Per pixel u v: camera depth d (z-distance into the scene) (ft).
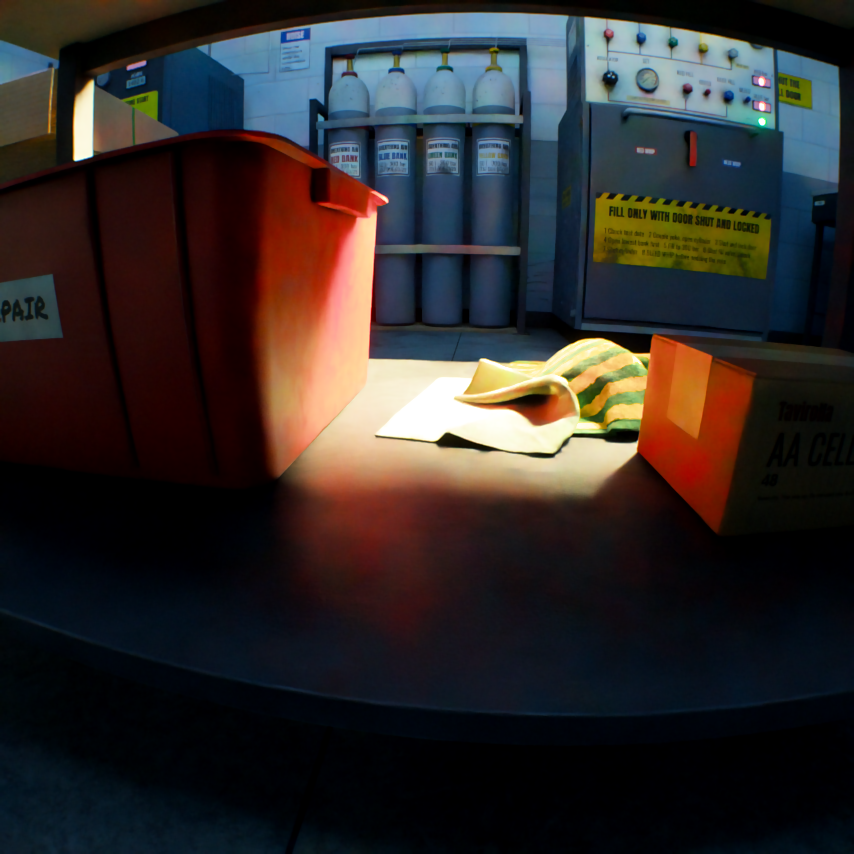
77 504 0.912
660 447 1.098
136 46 1.945
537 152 8.105
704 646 0.568
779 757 0.970
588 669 0.551
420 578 0.743
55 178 0.762
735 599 0.654
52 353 0.917
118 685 1.226
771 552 0.766
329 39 7.708
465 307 9.229
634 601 0.674
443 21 7.413
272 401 0.984
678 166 5.712
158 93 5.711
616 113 5.588
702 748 1.053
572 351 1.715
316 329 1.211
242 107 7.954
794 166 7.431
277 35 7.734
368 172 8.036
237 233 0.797
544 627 0.631
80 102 2.067
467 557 0.799
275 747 1.105
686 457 0.966
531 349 6.859
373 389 1.840
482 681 0.541
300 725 1.184
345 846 0.854
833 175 7.327
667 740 0.489
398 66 7.293
